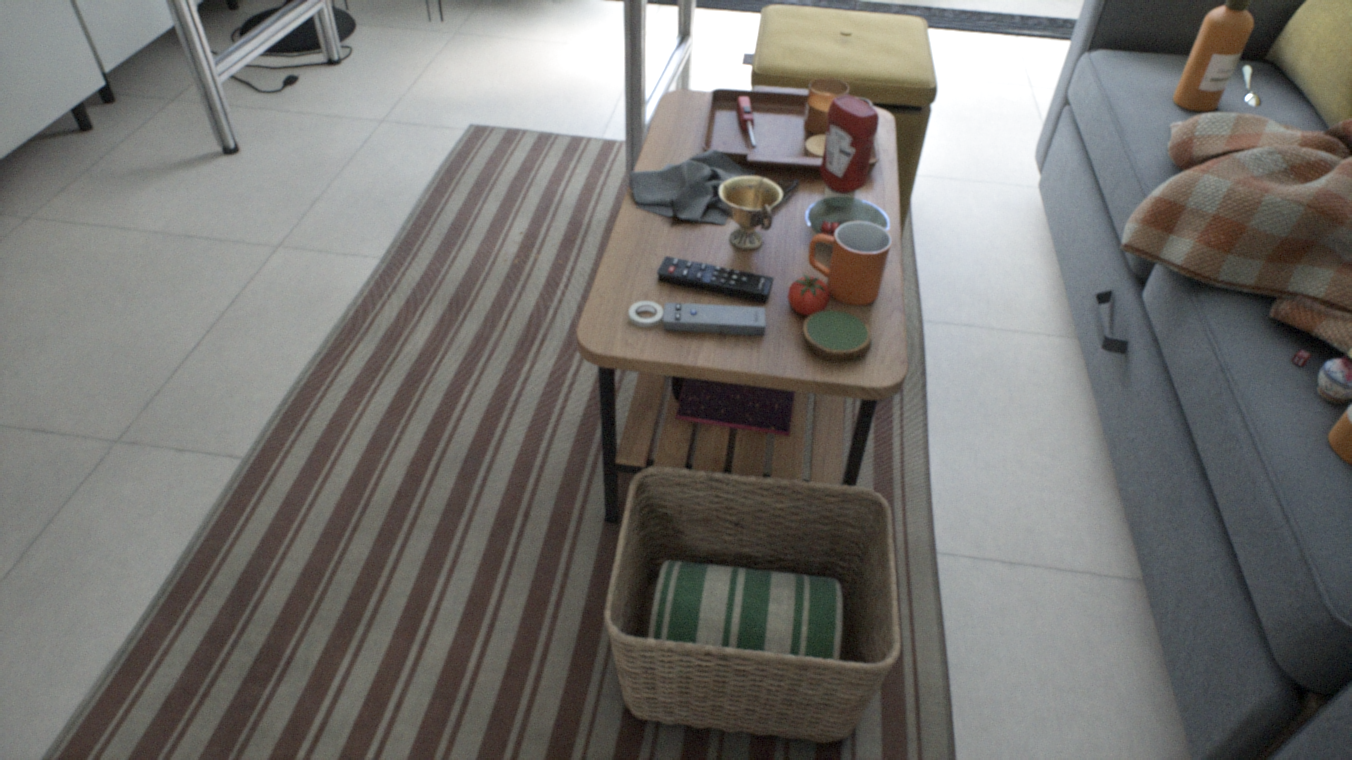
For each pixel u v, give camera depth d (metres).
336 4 3.090
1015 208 2.275
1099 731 1.277
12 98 2.096
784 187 1.518
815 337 1.205
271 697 1.267
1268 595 1.018
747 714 1.205
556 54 2.853
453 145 2.418
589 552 1.463
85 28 2.337
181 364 1.766
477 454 1.609
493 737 1.235
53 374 1.734
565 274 2.004
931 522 1.529
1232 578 1.117
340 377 1.742
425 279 1.975
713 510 1.321
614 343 1.214
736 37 2.993
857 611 1.317
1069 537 1.525
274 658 1.310
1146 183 1.543
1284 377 1.169
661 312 1.252
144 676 1.284
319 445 1.612
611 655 1.330
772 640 1.202
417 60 2.790
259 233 2.095
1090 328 1.692
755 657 1.074
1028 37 3.067
